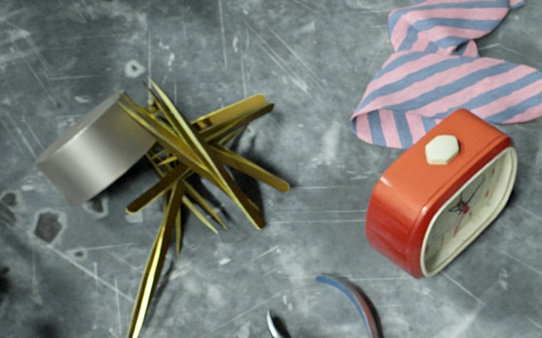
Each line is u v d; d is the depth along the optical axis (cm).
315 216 96.7
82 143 90.2
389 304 92.0
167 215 93.8
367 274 93.5
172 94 104.0
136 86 104.5
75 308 91.3
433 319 91.3
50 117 102.3
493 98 103.7
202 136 97.1
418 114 101.6
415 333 90.5
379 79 103.4
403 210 86.7
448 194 86.5
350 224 96.3
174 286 92.6
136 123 92.5
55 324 90.4
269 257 94.3
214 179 94.7
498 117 102.7
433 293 92.6
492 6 109.5
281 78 105.3
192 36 108.1
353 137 101.5
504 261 94.4
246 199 95.3
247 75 105.5
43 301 91.6
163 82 104.8
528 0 111.5
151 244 94.9
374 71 106.0
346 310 91.6
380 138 101.1
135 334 89.2
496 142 89.2
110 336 89.9
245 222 96.2
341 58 106.8
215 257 94.2
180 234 95.0
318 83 105.0
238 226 96.0
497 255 94.8
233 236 95.4
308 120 102.6
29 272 93.1
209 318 91.0
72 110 102.8
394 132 101.5
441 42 106.0
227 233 95.6
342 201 97.6
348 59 106.8
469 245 95.3
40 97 103.6
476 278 93.5
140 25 108.9
